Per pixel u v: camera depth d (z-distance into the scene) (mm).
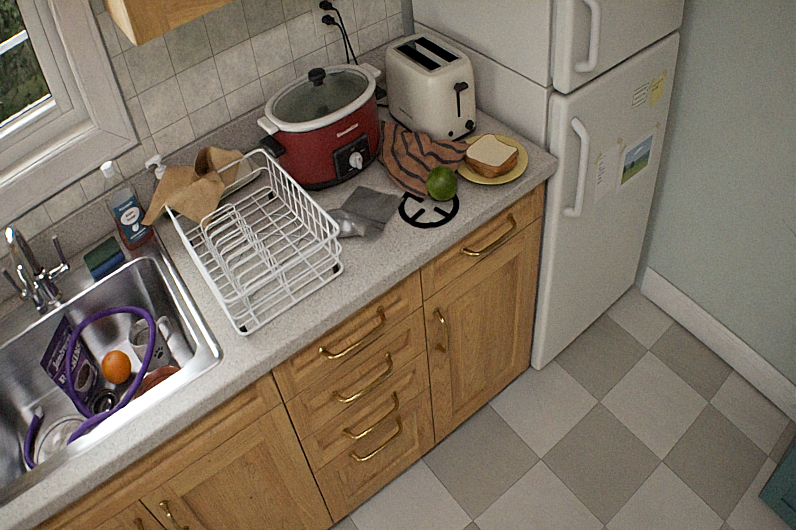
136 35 975
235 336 1168
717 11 1452
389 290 1313
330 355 1250
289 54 1542
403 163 1433
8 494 954
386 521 1799
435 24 1605
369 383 1442
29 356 1280
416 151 1415
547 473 1831
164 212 1435
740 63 1463
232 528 1397
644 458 1802
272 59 1518
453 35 1561
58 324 1299
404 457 1759
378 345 1387
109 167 1249
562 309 1851
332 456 1505
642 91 1521
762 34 1351
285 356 1156
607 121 1475
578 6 1180
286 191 1461
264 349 1137
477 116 1577
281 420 1301
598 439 1880
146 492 1144
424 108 1436
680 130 1778
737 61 1469
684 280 2044
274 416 1279
